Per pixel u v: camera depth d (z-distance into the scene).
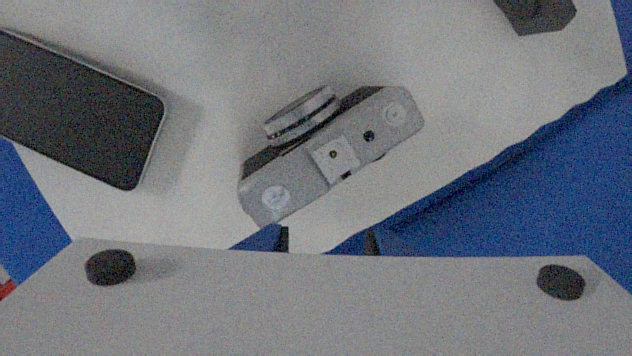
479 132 0.271
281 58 0.233
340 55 0.238
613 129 0.277
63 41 0.205
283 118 0.196
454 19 0.244
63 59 0.199
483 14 0.246
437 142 0.267
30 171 0.220
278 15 0.225
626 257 0.271
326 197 0.264
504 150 0.284
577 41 0.265
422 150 0.267
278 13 0.224
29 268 0.242
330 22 0.231
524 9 0.220
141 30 0.213
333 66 0.240
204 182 0.246
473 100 0.263
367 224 0.275
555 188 0.274
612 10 0.260
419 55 0.248
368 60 0.243
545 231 0.272
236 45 0.227
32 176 0.221
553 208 0.273
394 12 0.237
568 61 0.268
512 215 0.274
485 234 0.273
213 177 0.246
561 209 0.273
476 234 0.273
